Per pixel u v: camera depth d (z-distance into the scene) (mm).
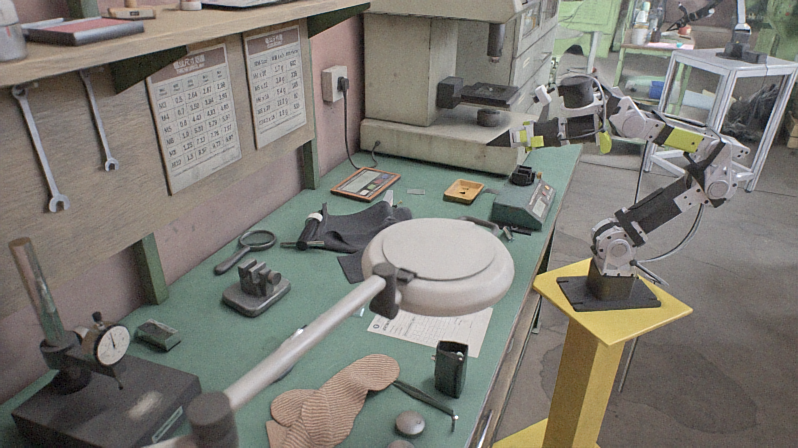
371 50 1625
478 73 1952
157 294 1036
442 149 1635
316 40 1442
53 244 802
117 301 1006
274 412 815
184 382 797
